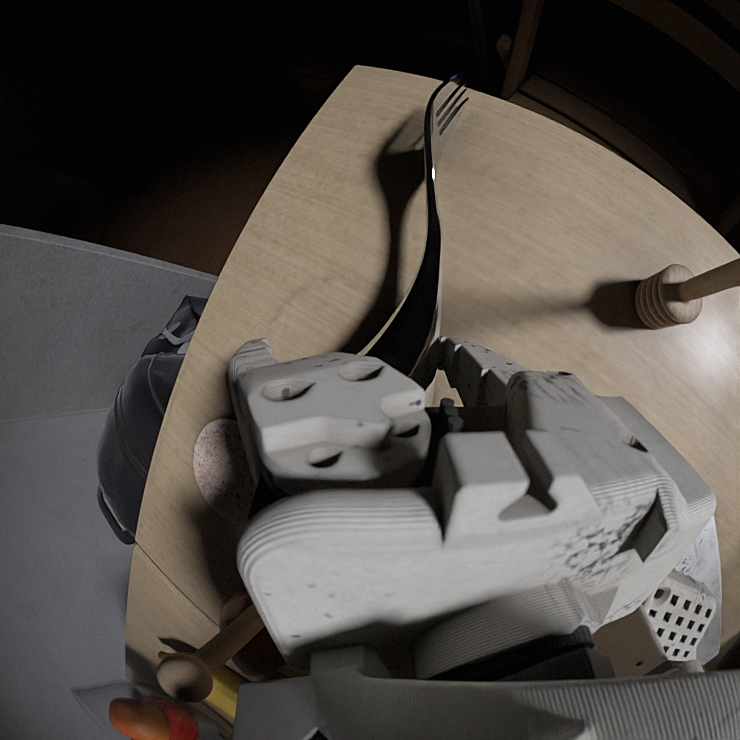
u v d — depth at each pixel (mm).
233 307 161
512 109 117
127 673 259
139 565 202
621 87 617
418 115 130
